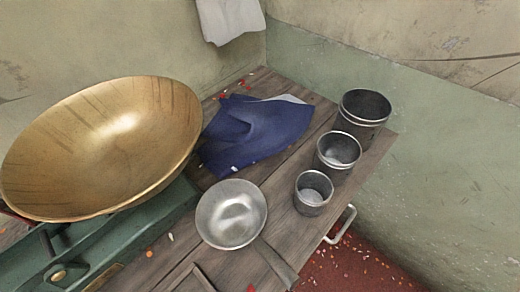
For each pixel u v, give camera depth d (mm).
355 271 1068
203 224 419
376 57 554
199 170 533
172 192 432
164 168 348
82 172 341
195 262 407
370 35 533
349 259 1102
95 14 413
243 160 520
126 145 381
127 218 389
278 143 552
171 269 402
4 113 394
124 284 389
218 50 665
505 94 424
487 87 436
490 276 714
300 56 725
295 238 426
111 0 419
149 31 497
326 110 646
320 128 603
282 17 683
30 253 358
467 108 481
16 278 336
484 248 666
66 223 379
